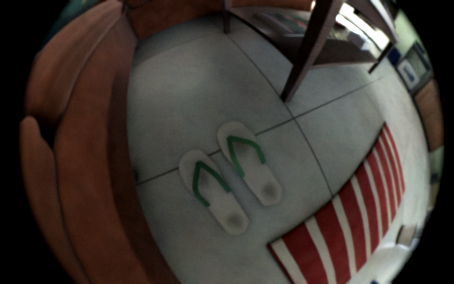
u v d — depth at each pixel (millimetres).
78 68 106
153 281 116
